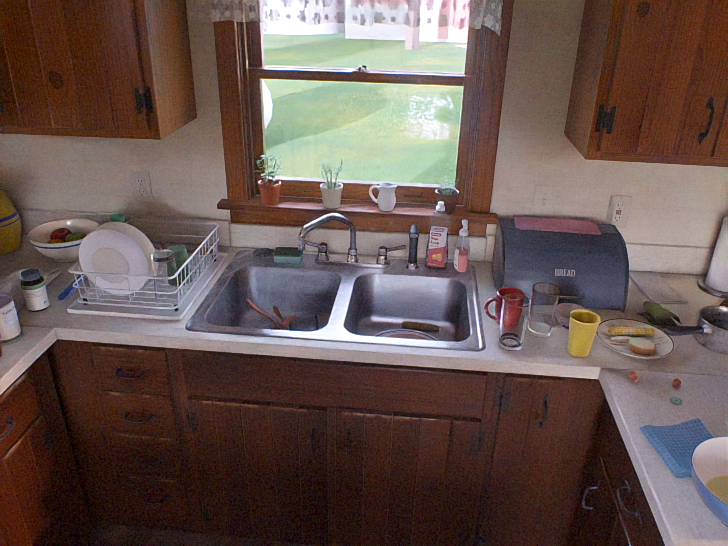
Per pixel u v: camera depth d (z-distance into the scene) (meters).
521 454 1.753
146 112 1.712
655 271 2.089
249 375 1.721
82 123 1.736
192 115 1.982
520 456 1.757
